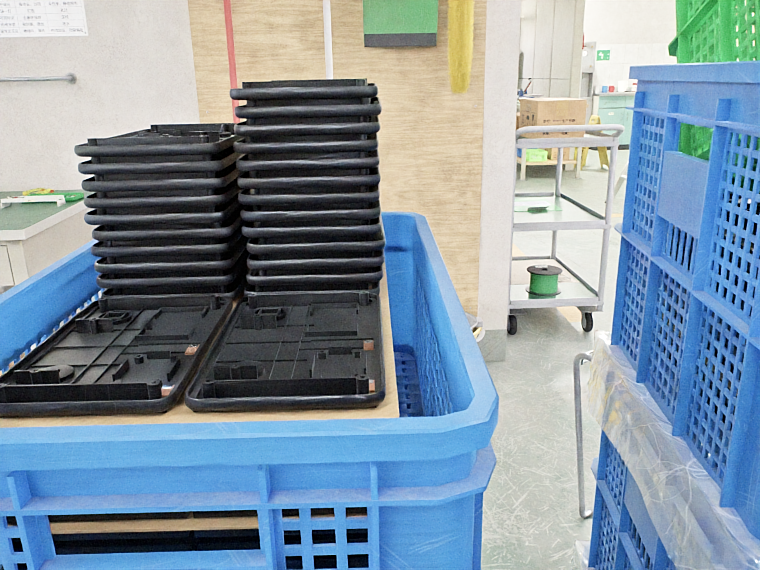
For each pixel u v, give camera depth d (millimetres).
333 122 533
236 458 310
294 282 559
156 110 2269
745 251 532
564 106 2631
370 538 339
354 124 521
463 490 325
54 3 2147
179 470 324
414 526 337
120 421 375
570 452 1998
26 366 434
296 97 514
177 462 310
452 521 339
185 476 325
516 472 1904
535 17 8612
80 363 442
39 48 2188
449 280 528
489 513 1729
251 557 338
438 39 2232
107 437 306
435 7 2127
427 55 2246
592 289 2953
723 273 571
